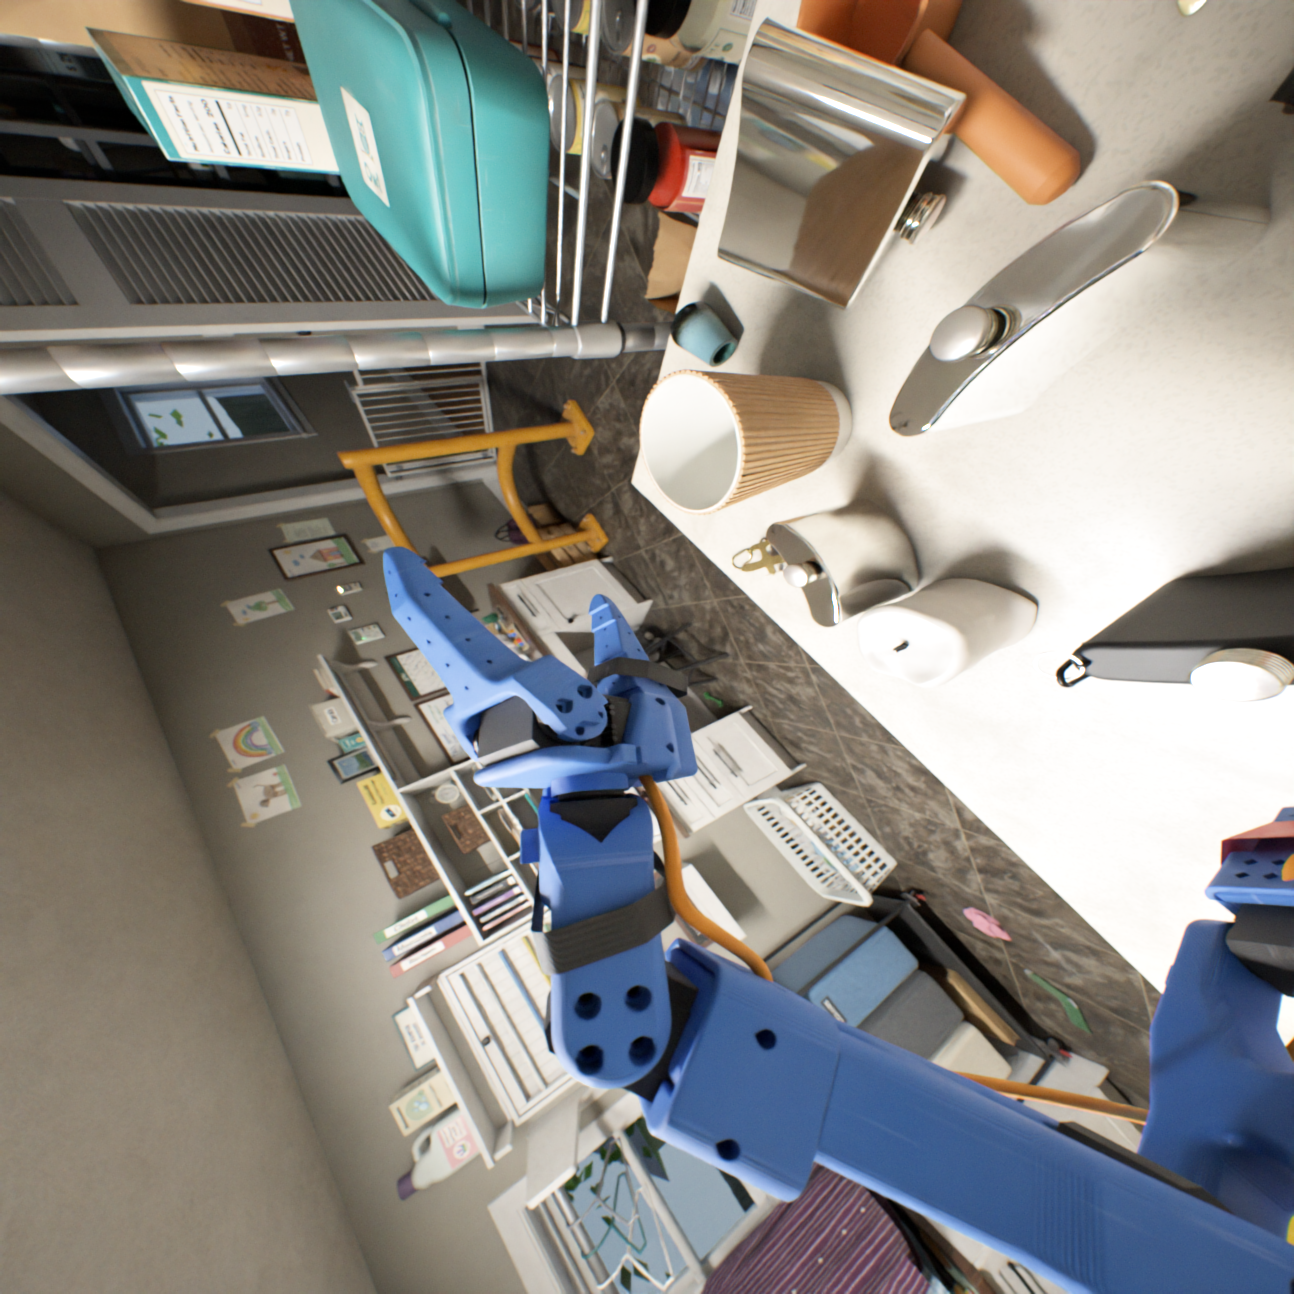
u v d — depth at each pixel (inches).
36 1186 36.99
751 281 12.27
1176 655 6.48
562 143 11.49
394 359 13.09
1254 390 7.02
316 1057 68.32
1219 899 6.95
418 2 9.83
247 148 16.98
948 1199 3.31
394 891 73.34
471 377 109.58
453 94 10.10
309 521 120.47
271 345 11.67
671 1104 3.39
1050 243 5.73
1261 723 8.92
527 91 10.70
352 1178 62.79
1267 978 6.02
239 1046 61.57
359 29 10.20
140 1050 50.13
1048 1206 3.34
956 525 11.42
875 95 6.86
